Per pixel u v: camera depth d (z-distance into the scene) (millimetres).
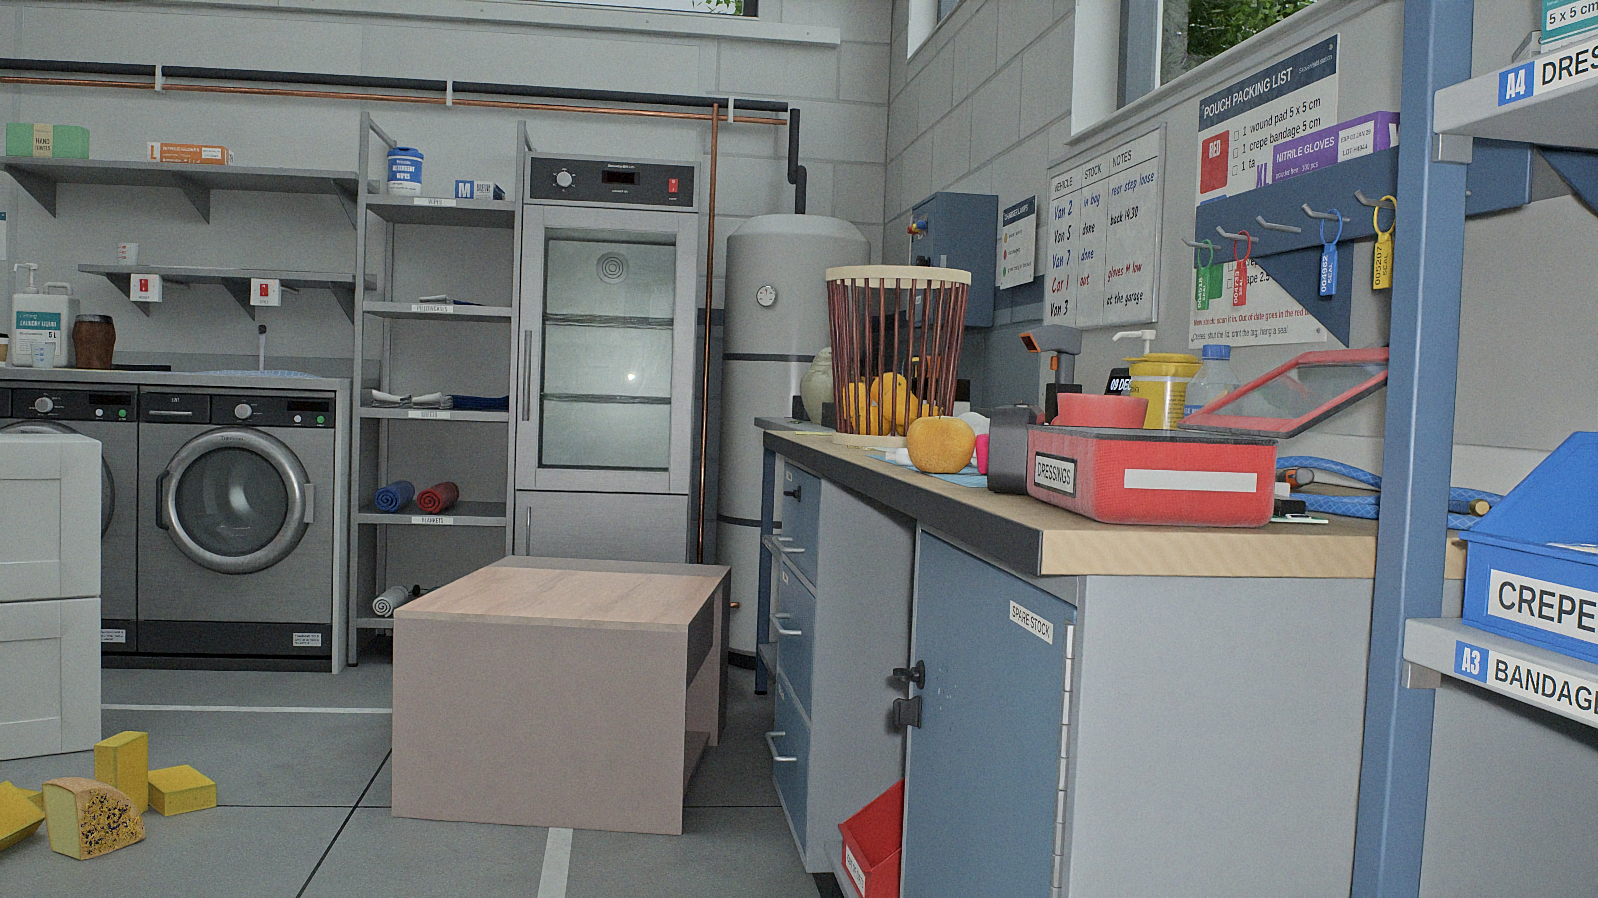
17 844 2363
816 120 4594
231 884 2242
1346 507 1069
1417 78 790
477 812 2625
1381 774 807
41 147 3868
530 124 4444
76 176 4080
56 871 2248
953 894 1226
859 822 2065
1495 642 713
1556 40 738
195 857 2357
